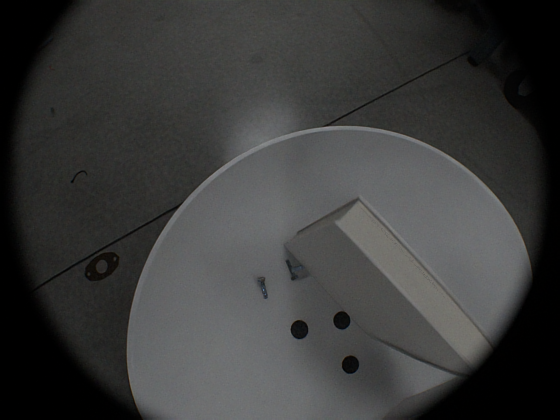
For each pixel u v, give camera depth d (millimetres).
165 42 612
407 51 641
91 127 517
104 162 490
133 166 490
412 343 244
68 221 444
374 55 627
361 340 390
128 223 450
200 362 325
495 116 584
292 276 412
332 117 551
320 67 601
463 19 728
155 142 510
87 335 376
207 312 356
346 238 200
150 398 253
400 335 258
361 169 417
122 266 423
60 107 533
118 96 548
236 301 386
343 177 424
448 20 714
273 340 385
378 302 242
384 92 584
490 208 355
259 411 326
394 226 435
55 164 483
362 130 376
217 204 360
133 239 441
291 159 391
